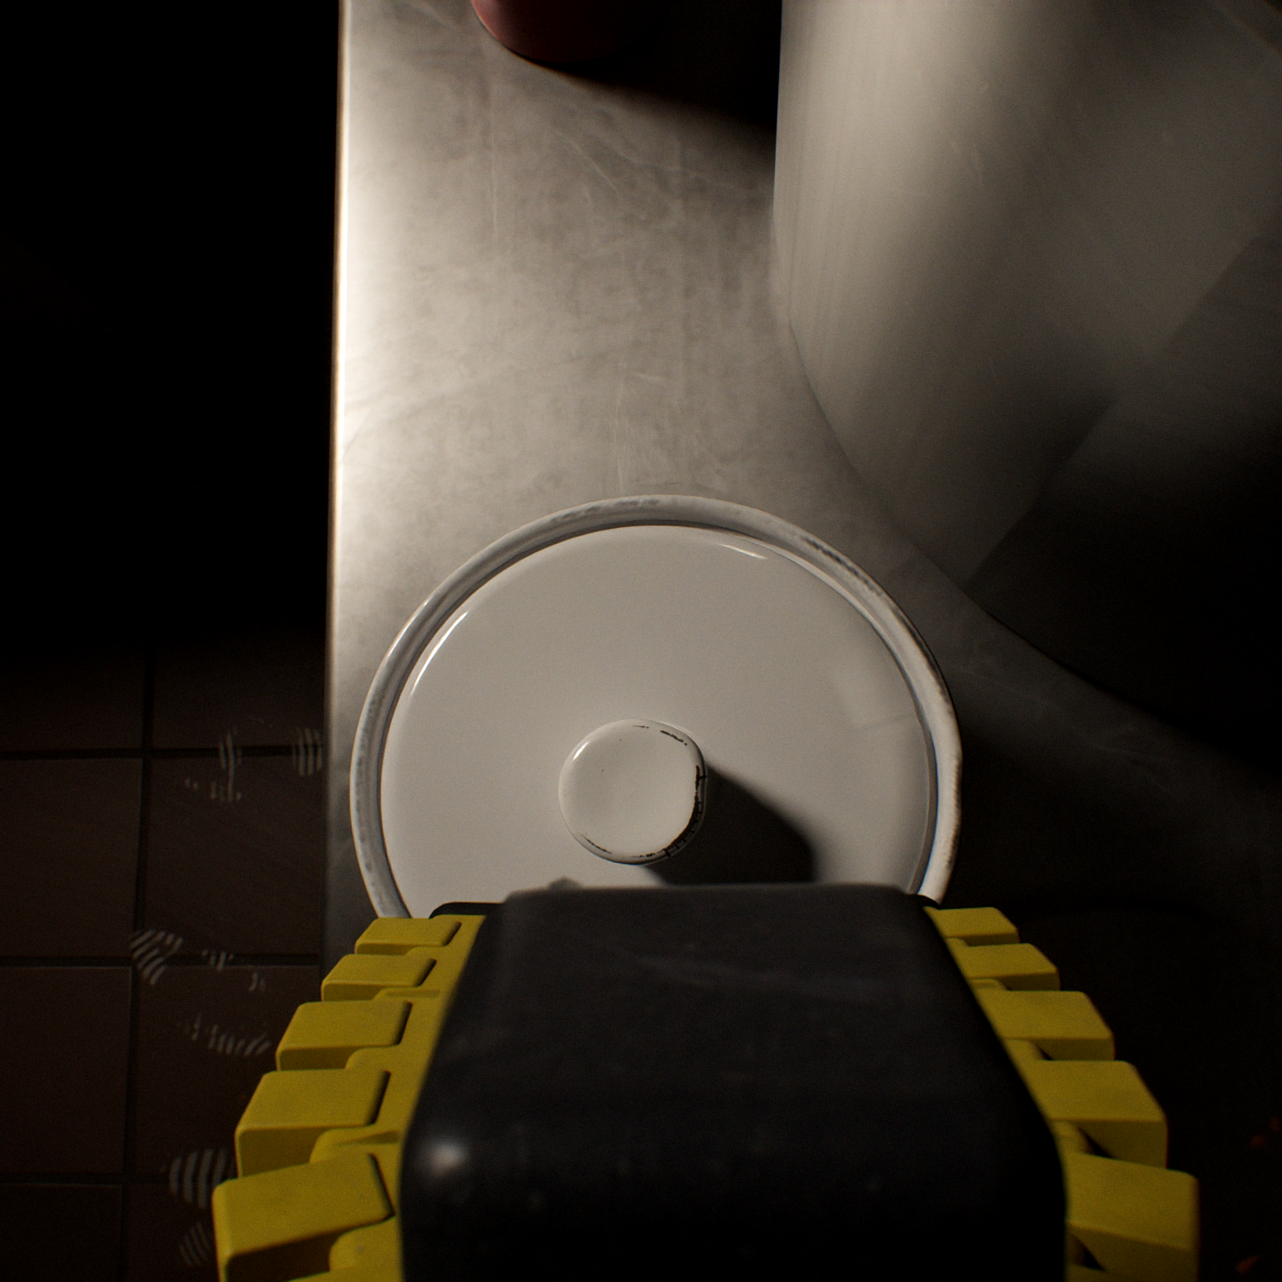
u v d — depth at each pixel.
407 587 0.308
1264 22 0.101
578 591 0.233
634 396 0.310
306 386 1.213
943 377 0.209
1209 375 0.146
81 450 1.130
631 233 0.317
